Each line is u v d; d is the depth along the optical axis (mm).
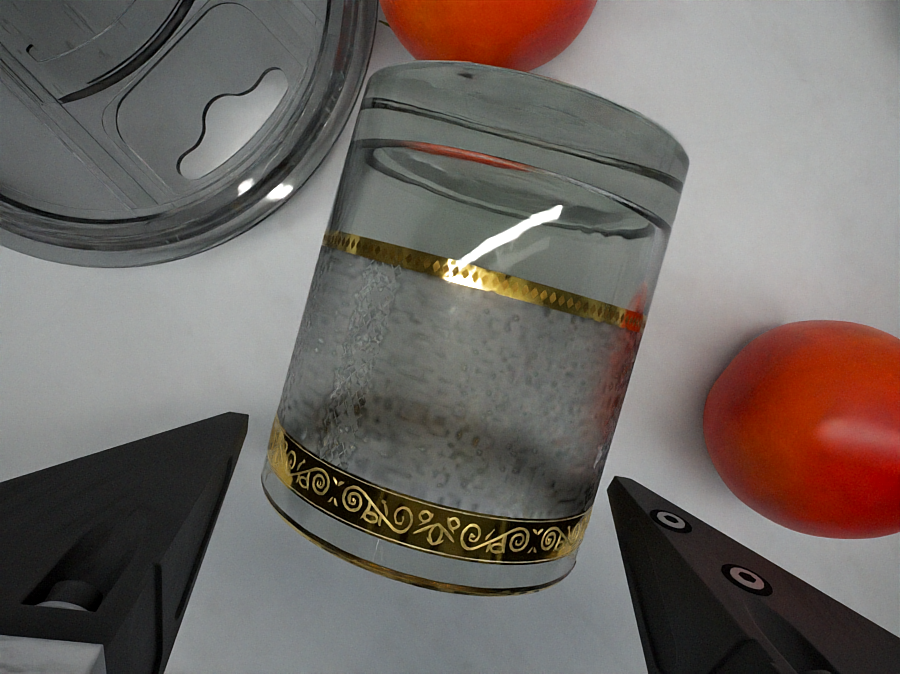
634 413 179
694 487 181
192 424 112
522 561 108
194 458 100
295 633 187
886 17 167
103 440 181
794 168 171
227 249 175
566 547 117
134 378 179
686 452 180
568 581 184
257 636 187
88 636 60
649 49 168
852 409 130
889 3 166
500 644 187
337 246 114
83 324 177
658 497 128
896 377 132
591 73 169
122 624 63
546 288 100
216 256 175
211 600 186
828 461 132
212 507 106
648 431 179
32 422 180
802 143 170
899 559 183
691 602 100
